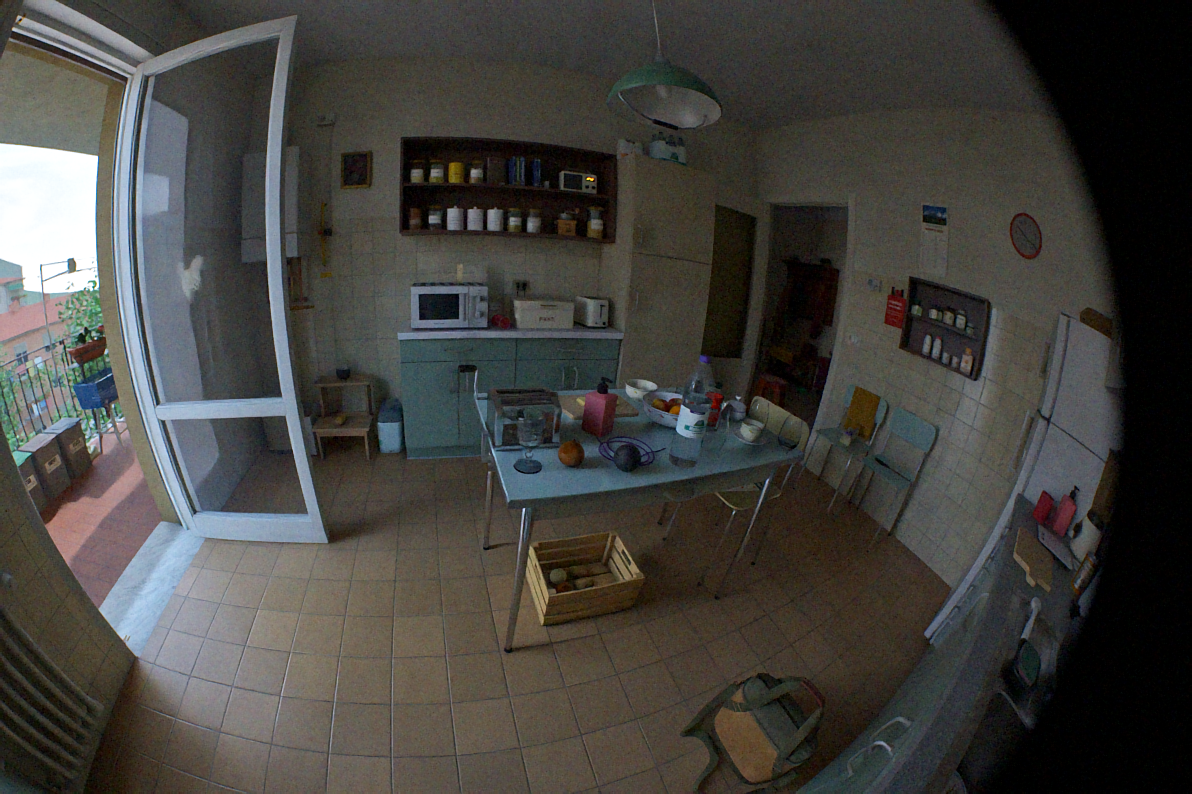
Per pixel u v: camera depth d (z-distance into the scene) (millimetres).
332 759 710
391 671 1066
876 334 1528
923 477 1121
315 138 1989
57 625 485
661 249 2090
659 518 1824
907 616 756
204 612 1139
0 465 420
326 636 1174
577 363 2329
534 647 1183
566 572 1538
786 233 4197
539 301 2221
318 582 1433
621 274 2236
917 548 1065
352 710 896
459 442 2422
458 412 2345
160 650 888
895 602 871
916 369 1210
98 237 1030
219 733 675
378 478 2256
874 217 1348
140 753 457
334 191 2153
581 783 662
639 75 724
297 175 1830
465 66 1924
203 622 1090
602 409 1096
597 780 664
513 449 1063
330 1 1095
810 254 3811
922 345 1136
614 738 797
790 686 546
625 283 2197
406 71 1891
